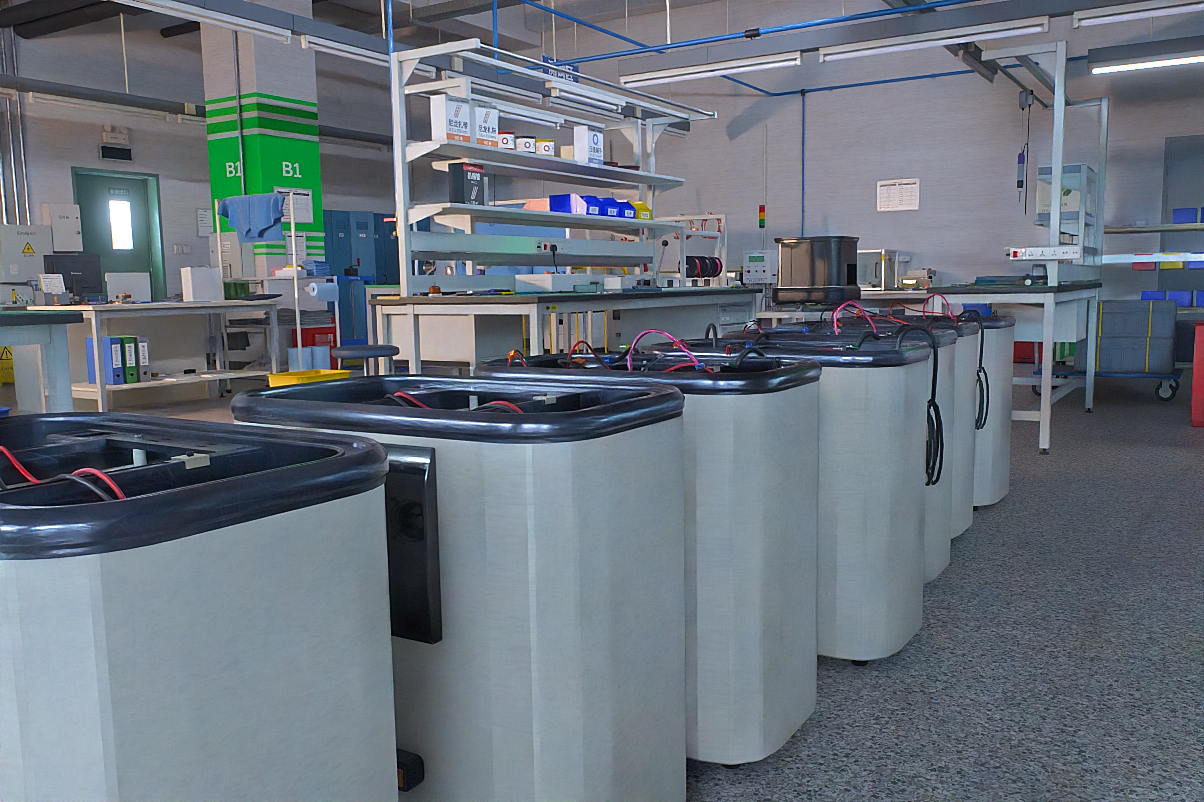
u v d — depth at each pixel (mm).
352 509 899
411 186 14222
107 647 723
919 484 2283
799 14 11042
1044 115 9869
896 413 2131
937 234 10532
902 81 10544
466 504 1213
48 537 699
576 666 1218
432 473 1223
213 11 5872
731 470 1651
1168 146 9347
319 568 870
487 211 4848
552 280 5195
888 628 2178
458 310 4564
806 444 1804
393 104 4597
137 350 6918
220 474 1007
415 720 1299
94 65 10239
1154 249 9501
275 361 7626
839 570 2162
